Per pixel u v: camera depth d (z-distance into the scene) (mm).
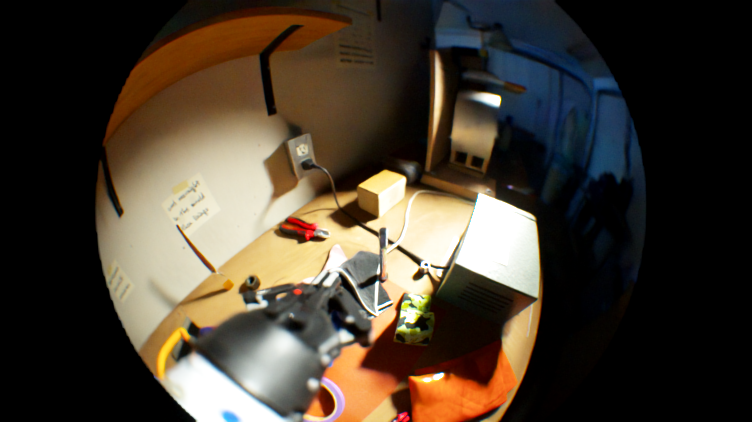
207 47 85
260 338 55
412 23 556
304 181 509
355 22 360
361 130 628
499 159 752
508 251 207
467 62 806
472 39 1479
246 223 387
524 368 110
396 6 420
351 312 118
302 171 438
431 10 607
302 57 322
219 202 307
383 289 289
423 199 516
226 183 311
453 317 240
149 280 124
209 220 293
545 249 1173
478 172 548
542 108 1411
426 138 960
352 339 96
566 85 817
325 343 83
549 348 429
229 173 310
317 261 357
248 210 383
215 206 300
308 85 383
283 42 216
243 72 230
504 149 896
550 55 711
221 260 339
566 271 856
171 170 179
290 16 119
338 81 451
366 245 389
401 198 512
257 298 119
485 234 240
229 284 277
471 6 695
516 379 100
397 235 408
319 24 175
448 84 483
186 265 243
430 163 561
